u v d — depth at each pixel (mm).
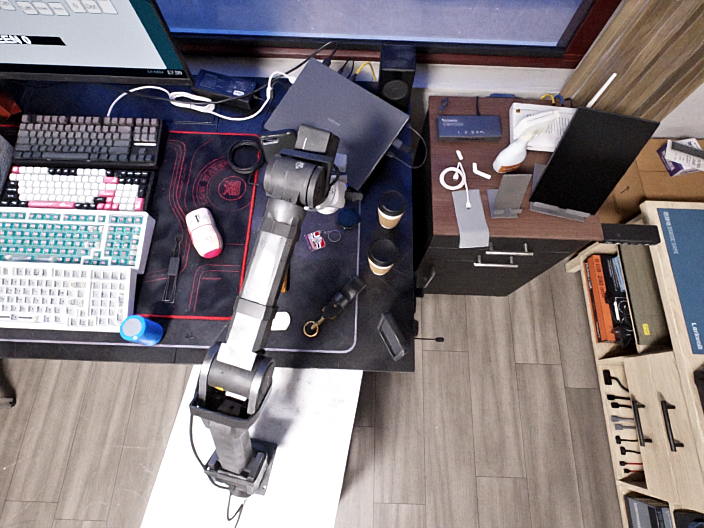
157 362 832
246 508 783
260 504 786
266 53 1236
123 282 841
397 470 1432
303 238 929
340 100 966
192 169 984
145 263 894
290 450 820
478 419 1494
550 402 1518
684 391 1020
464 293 1556
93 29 721
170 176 976
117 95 1066
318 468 809
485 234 982
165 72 812
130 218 890
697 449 976
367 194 975
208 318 858
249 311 502
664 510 1144
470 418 1495
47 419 1473
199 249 881
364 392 1521
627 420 1356
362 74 1256
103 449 1441
